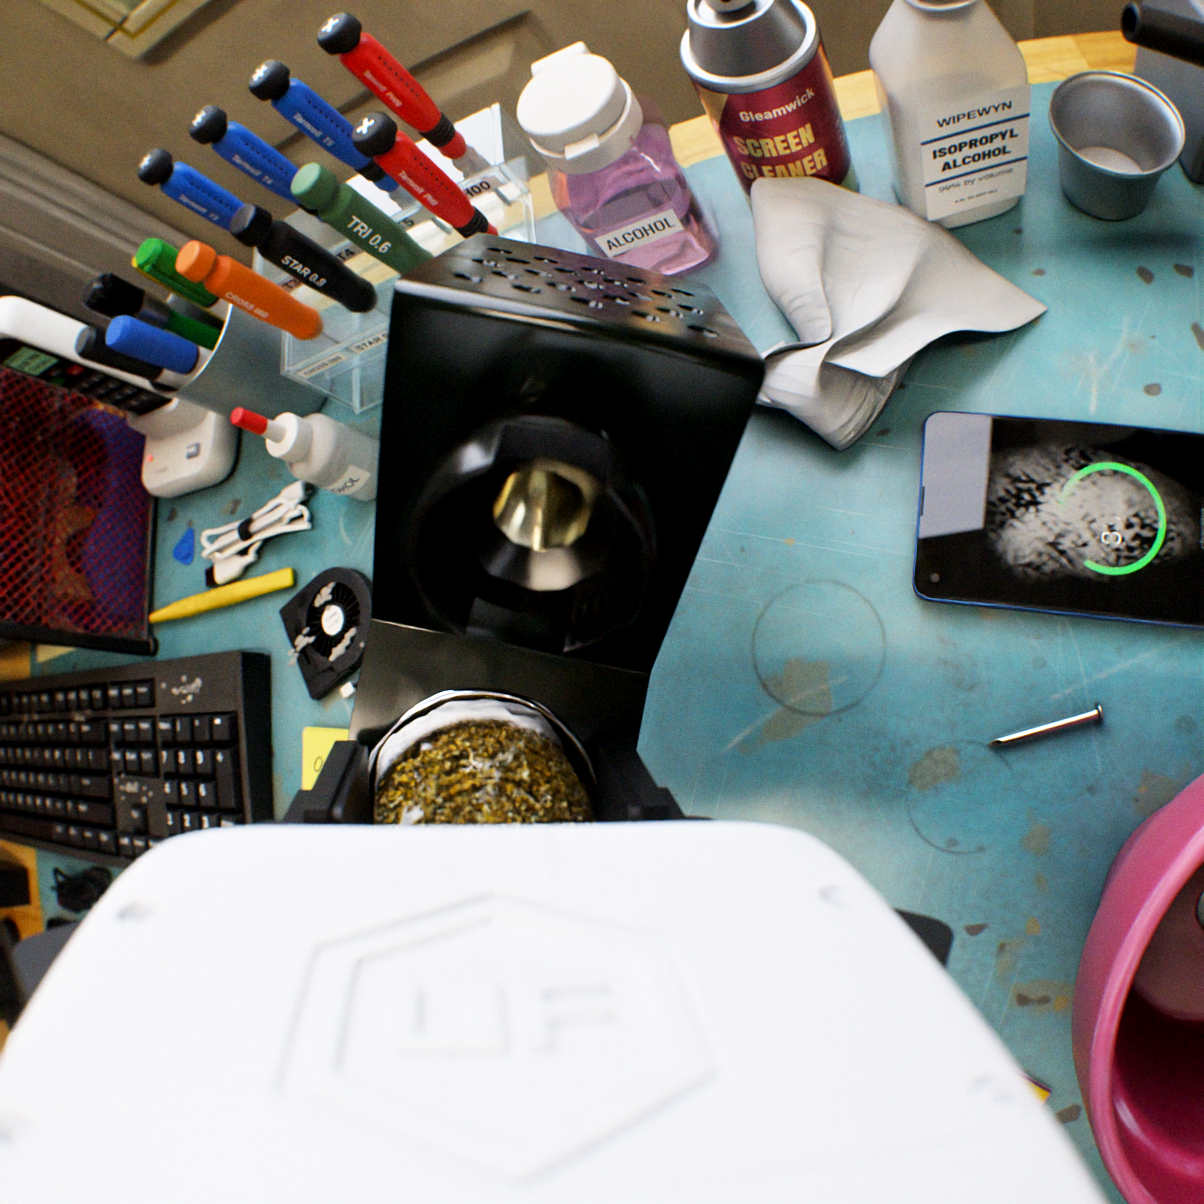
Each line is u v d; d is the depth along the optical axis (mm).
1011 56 201
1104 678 255
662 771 324
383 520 162
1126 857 169
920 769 281
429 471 154
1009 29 465
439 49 483
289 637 411
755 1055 59
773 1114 52
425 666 183
